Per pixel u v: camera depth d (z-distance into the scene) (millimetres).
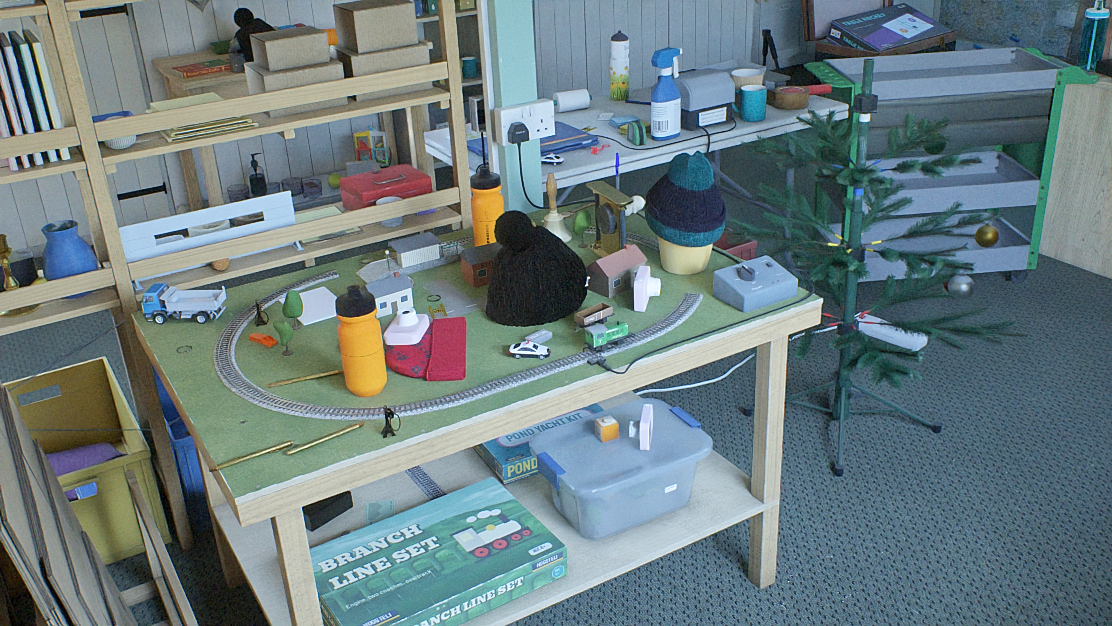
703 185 2182
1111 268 3815
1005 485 2753
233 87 4194
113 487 2584
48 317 2311
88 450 3052
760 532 2382
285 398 1897
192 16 4512
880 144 3531
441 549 2137
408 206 2663
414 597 2012
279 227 2579
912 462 2866
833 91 3630
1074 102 3771
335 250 2602
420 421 1803
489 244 2295
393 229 2680
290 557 1754
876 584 2440
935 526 2617
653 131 3102
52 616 1616
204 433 1803
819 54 6039
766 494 2332
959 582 2432
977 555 2513
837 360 3390
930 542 2564
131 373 2727
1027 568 2463
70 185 4491
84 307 2345
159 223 2429
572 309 2135
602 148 3063
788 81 6586
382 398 1879
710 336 2029
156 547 2178
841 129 2883
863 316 3565
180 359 2053
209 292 2218
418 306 2216
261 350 2070
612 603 2427
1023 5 6949
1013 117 3742
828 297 3807
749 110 3216
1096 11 3679
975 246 3963
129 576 2600
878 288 3853
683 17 5789
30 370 3607
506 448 2494
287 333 2022
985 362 3332
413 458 1774
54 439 3056
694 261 2264
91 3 2138
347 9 2526
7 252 2285
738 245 3770
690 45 5879
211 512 2451
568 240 2497
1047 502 2681
